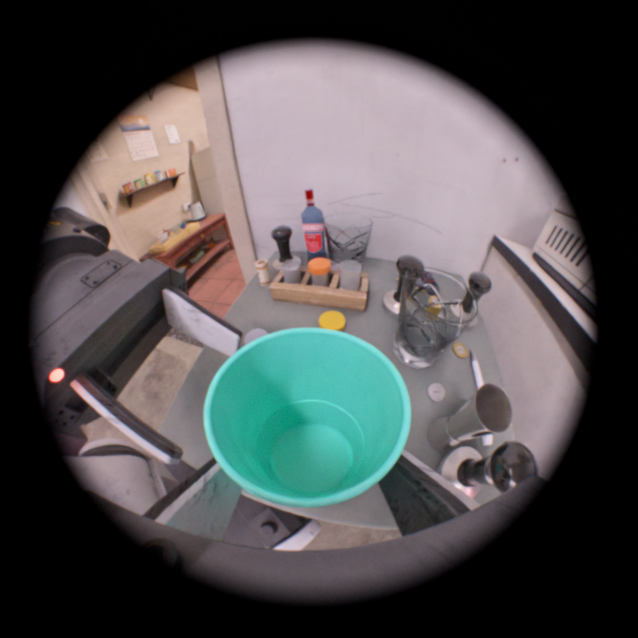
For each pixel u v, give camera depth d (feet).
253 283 1.201
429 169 0.784
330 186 1.067
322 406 0.425
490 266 0.958
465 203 0.838
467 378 0.651
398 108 0.570
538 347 0.505
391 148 0.769
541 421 0.396
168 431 0.575
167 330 0.399
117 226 2.068
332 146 0.853
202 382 0.742
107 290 0.215
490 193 0.711
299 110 0.696
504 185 0.630
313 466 0.386
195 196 5.660
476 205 0.811
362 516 0.379
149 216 4.095
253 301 1.079
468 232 0.966
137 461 0.595
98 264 0.235
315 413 0.451
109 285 0.222
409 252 1.256
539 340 0.504
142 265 0.285
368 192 1.033
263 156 0.970
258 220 1.375
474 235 0.959
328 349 0.320
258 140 0.879
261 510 1.308
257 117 0.749
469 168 0.670
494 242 0.863
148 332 0.322
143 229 4.046
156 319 0.350
